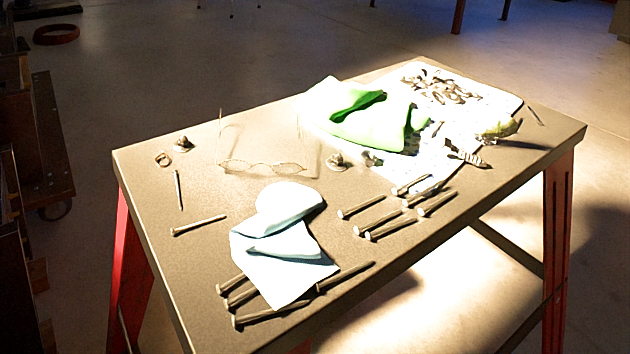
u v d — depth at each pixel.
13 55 1.238
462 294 0.922
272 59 2.264
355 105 0.632
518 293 0.920
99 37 2.585
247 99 1.826
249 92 1.890
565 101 1.802
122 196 0.564
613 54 2.342
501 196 0.498
